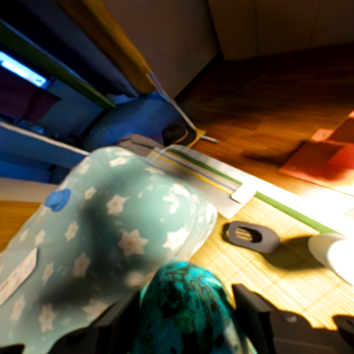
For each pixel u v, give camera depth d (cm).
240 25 103.6
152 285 8.1
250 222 27.4
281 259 23.4
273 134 85.1
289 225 24.8
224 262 27.4
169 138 91.5
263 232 24.1
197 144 115.1
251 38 107.5
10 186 84.4
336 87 78.4
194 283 7.4
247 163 85.4
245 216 29.1
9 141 134.1
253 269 24.7
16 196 80.4
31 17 36.4
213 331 5.4
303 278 21.2
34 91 47.4
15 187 85.8
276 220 26.1
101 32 41.8
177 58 131.4
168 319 5.7
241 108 107.9
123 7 93.0
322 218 23.5
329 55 89.4
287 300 21.1
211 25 128.9
